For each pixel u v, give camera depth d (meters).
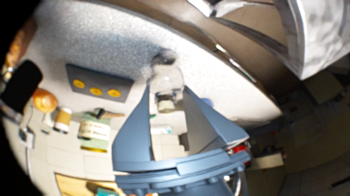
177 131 0.596
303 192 0.516
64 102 0.168
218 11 0.554
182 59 0.151
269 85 1.979
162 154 0.549
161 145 0.588
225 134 0.065
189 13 0.646
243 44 1.027
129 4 0.225
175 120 0.400
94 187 0.151
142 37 0.104
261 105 0.410
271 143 2.014
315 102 1.696
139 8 0.254
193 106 0.092
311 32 0.072
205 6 0.507
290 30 0.103
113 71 0.141
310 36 0.079
